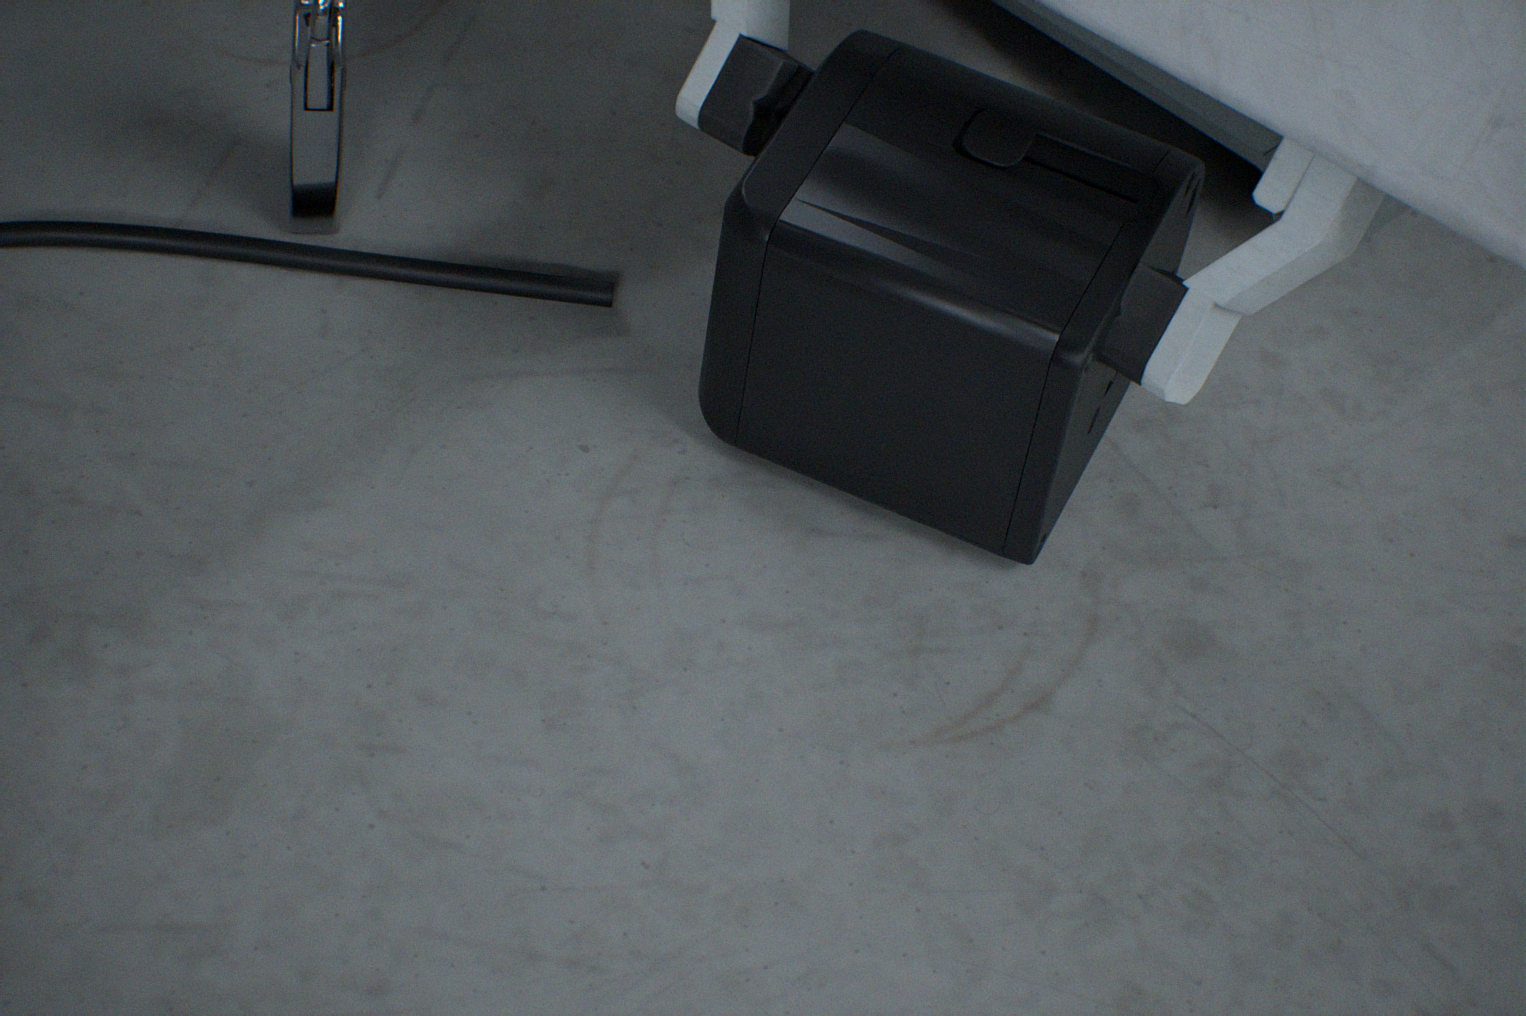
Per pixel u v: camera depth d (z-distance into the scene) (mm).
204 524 589
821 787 569
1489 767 586
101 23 663
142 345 613
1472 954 562
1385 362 644
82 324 614
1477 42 541
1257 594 605
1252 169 673
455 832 555
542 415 613
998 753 577
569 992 539
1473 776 585
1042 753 578
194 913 540
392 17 673
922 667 587
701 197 651
